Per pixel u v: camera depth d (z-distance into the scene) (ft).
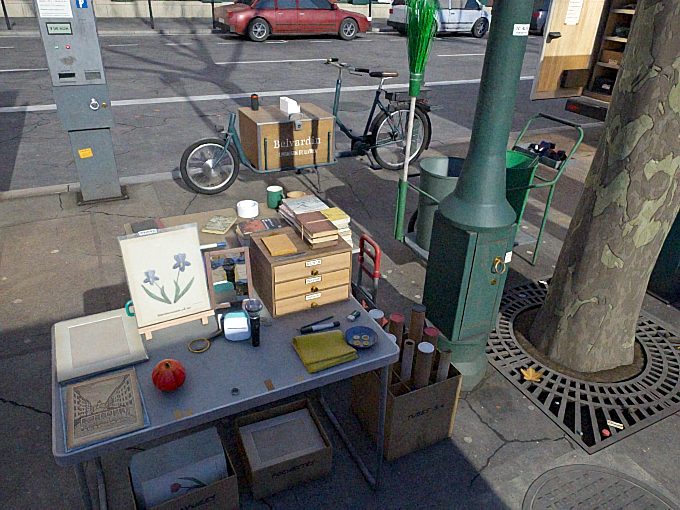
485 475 6.880
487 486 6.733
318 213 6.155
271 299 5.732
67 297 10.119
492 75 6.269
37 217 13.178
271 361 5.186
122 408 4.545
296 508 6.353
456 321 7.589
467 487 6.708
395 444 6.897
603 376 8.719
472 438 7.423
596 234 7.973
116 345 5.253
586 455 7.235
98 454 4.241
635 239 7.774
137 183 15.461
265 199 14.772
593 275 8.210
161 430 4.424
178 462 5.962
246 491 6.532
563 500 6.585
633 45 7.012
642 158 7.209
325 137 14.644
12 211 13.431
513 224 7.203
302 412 7.202
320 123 14.377
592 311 8.423
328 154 14.861
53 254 11.565
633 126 7.140
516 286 11.107
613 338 8.671
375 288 8.797
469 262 7.123
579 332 8.650
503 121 6.489
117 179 14.175
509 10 5.893
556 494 6.663
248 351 5.307
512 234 7.265
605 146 7.646
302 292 5.829
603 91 21.120
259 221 7.450
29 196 14.314
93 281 10.658
